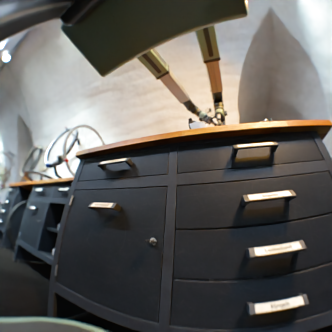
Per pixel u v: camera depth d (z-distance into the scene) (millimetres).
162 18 310
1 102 2267
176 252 357
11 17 85
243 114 1913
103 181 554
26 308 318
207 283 295
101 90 1840
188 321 253
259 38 1201
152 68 653
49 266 1072
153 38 369
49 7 144
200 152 492
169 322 261
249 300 242
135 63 1611
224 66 1398
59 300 389
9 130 2759
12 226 1133
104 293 337
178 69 1547
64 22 245
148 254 373
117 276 358
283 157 391
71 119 2087
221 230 353
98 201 514
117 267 373
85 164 646
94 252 415
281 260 264
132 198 479
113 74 1722
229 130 465
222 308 251
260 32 1145
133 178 518
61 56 1663
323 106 1146
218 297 269
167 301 293
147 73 1633
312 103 1294
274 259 272
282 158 391
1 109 2425
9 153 3044
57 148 2230
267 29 1120
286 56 1263
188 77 1544
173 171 484
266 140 439
